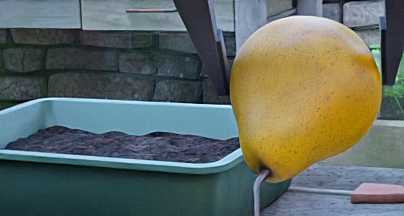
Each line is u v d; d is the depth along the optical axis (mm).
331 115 409
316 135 407
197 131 781
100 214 644
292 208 705
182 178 610
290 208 705
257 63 417
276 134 402
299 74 408
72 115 826
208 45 422
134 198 629
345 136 418
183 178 610
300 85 407
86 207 647
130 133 806
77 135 797
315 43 414
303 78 408
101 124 816
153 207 626
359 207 701
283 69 410
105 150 752
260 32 429
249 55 423
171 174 613
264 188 690
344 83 410
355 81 413
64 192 651
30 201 664
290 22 427
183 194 614
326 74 409
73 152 750
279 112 405
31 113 816
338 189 745
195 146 760
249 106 412
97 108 816
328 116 408
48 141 784
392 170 792
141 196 627
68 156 638
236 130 767
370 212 689
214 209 615
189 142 768
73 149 752
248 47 427
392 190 713
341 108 410
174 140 771
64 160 635
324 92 407
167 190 618
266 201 699
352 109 413
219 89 441
